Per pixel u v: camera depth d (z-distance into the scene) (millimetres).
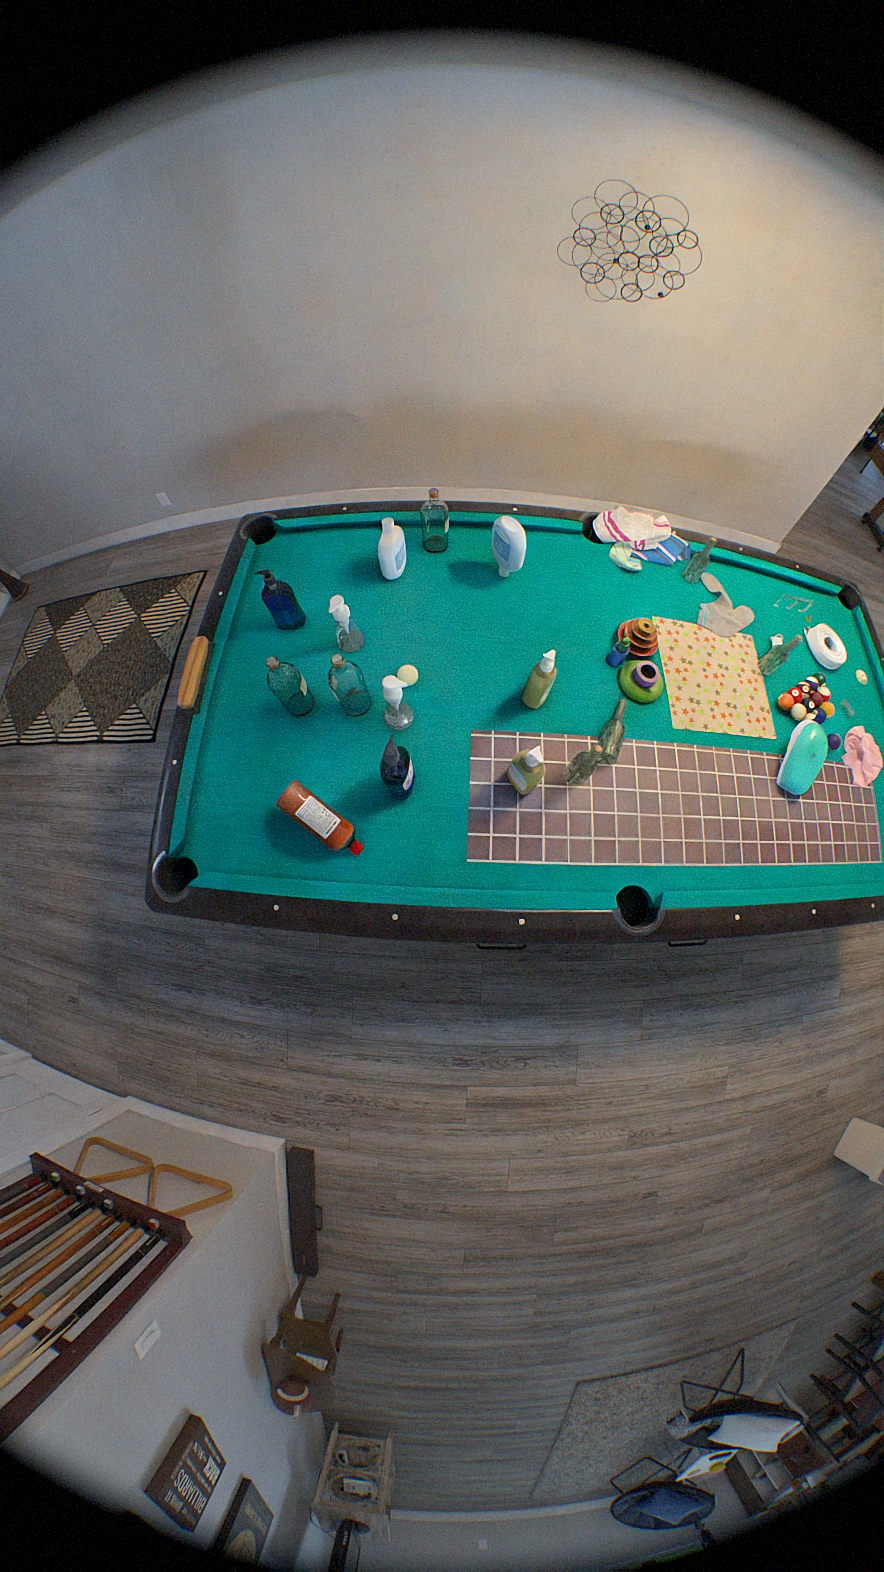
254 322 1076
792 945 1712
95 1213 694
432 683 1175
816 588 1296
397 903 1008
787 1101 1530
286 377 1402
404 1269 1374
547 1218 1446
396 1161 1524
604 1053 1632
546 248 792
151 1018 1646
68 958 1693
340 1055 1635
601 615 1231
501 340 1257
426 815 1095
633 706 1163
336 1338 1226
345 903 1008
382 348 1303
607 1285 1322
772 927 988
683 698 1169
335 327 1173
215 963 1713
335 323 1152
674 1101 1568
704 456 1695
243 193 453
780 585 1292
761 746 1140
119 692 2006
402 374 1449
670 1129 1536
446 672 1183
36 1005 1624
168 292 802
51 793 1888
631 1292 1298
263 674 1188
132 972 1692
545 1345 1214
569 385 1455
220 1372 553
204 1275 733
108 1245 602
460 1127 1565
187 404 1431
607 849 1074
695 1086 1580
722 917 994
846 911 986
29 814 1861
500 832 1084
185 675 1087
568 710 1158
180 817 1053
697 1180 1460
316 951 1733
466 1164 1522
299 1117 1565
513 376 1442
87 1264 502
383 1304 1309
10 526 1811
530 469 2004
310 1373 786
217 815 1095
